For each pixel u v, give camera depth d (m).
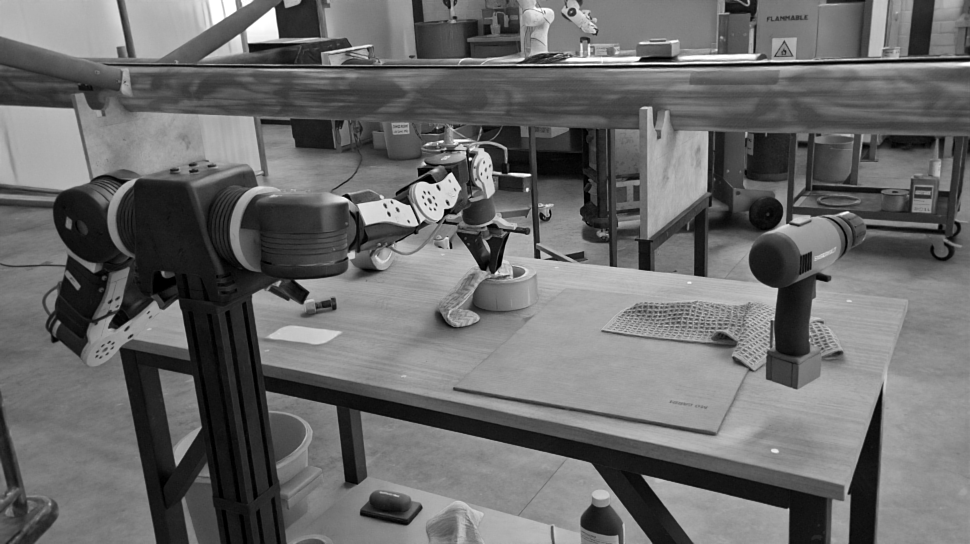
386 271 1.763
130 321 1.311
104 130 3.937
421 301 1.588
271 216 1.002
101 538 2.548
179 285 1.128
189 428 3.127
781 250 0.999
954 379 3.157
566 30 7.338
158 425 1.607
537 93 2.995
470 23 8.065
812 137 4.815
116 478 2.847
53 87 4.162
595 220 4.878
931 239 4.302
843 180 5.874
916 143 6.806
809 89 2.585
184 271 1.081
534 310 1.513
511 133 7.053
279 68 3.550
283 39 4.704
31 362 3.785
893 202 4.392
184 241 1.065
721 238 4.847
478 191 1.442
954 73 2.416
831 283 4.103
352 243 1.089
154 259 1.097
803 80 2.589
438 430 2.992
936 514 2.433
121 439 3.087
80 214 1.139
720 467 1.043
